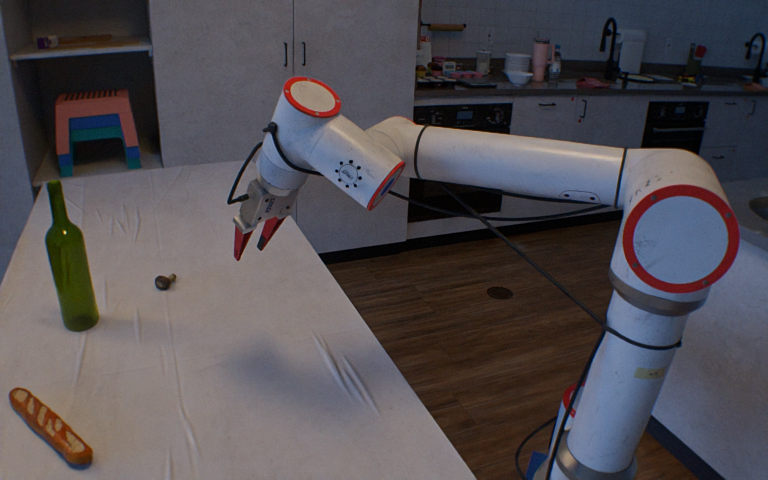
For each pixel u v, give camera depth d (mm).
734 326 1569
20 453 815
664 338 616
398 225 3119
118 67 2865
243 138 2612
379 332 2548
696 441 1740
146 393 965
